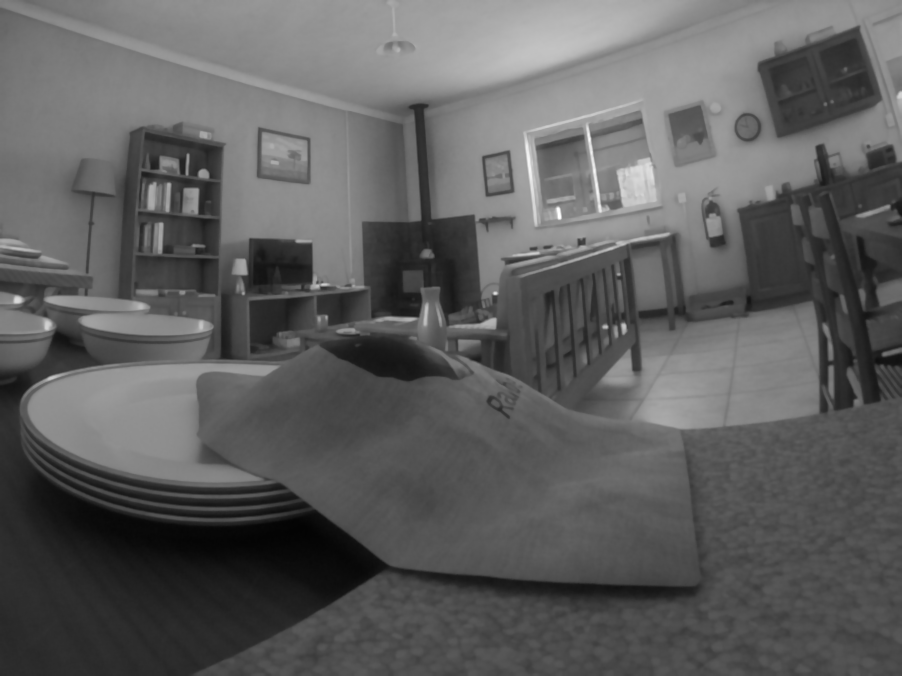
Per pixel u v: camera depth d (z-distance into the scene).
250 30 3.927
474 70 4.961
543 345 1.538
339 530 0.160
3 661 0.052
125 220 3.393
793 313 2.393
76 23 3.645
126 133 3.719
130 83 3.886
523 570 0.098
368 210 5.524
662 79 4.315
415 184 6.089
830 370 1.346
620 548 0.095
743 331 2.431
